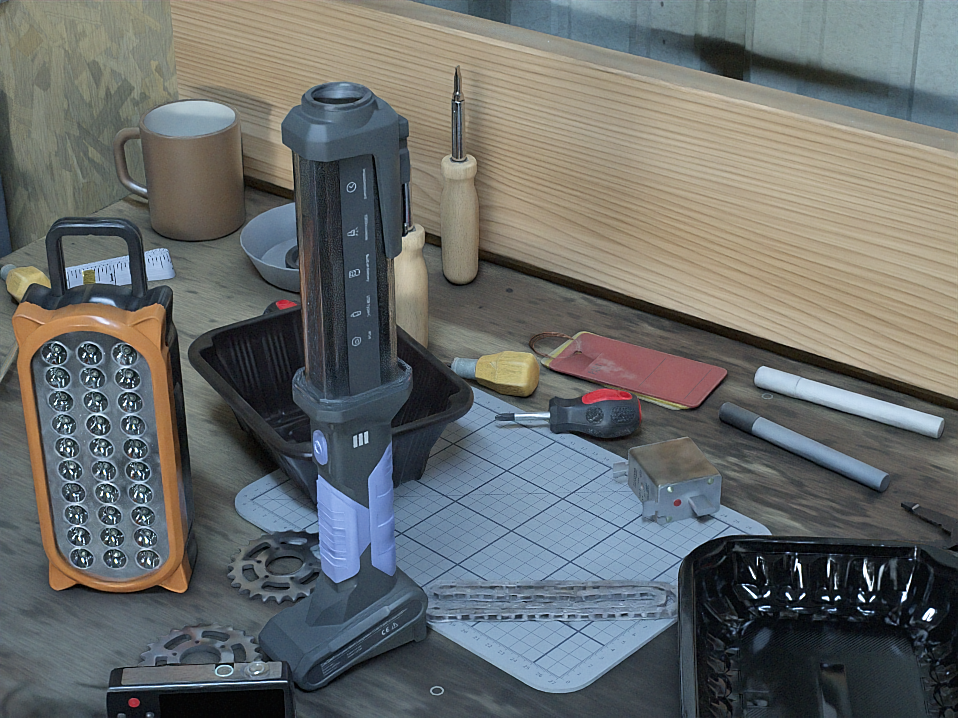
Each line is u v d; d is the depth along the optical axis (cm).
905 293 138.8
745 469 133.8
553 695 113.4
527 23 165.9
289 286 155.4
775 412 140.1
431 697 113.3
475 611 118.8
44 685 114.5
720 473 133.4
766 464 134.3
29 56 184.2
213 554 125.7
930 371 140.2
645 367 144.9
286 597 121.3
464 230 154.1
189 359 133.9
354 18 158.4
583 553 125.0
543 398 142.0
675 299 151.1
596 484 131.8
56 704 113.0
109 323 112.5
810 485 132.0
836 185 138.4
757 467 134.0
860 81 149.7
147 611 120.6
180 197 162.0
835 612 119.8
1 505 130.7
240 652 117.0
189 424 139.3
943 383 140.0
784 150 139.7
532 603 119.4
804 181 139.8
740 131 141.2
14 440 137.6
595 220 152.5
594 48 149.4
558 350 147.5
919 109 147.7
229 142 161.4
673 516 127.7
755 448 136.0
